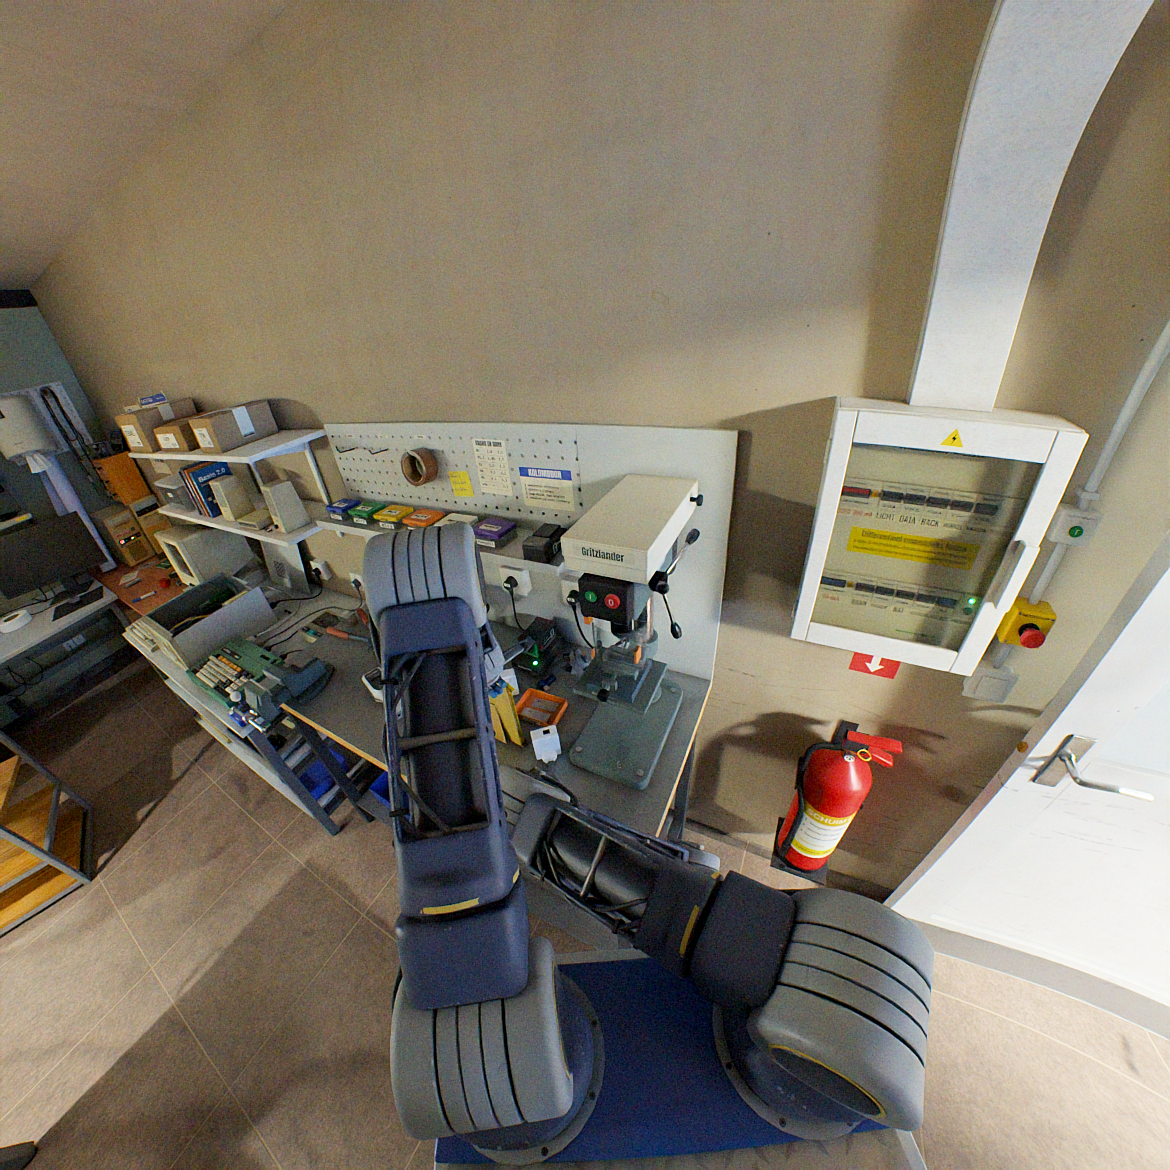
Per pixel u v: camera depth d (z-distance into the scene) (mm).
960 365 568
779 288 663
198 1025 1162
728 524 908
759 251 647
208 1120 986
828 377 700
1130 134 403
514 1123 235
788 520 865
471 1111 227
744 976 277
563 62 604
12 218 1322
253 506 1642
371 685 1185
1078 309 491
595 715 1068
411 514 1249
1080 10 364
